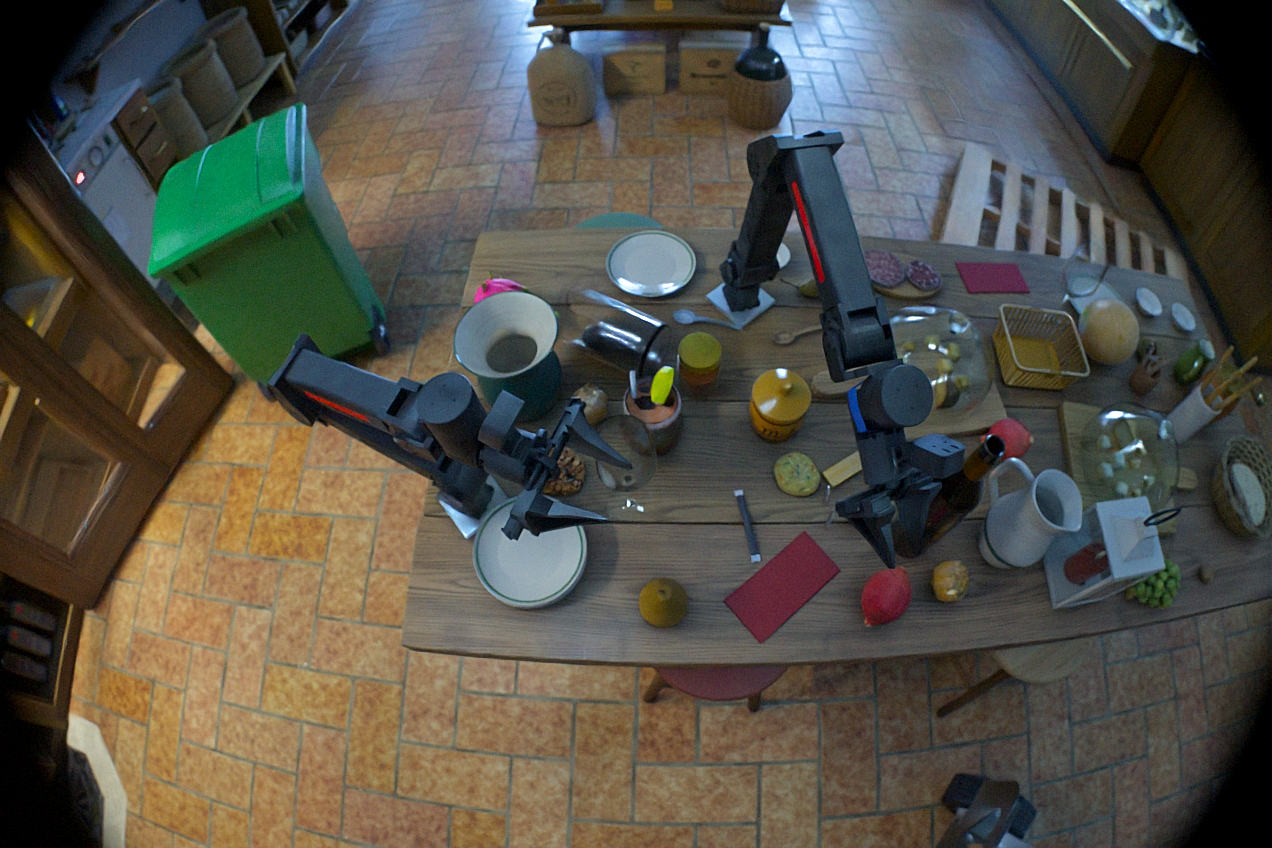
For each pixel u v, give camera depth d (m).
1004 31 3.166
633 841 1.332
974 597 0.842
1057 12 2.521
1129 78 2.079
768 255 0.924
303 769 1.408
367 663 1.556
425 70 2.937
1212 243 1.915
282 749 1.432
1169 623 1.457
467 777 1.414
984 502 0.911
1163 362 0.937
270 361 1.747
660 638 0.844
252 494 1.803
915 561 0.875
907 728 1.422
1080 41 2.391
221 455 1.875
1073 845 1.199
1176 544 0.844
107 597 1.630
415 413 0.692
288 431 1.907
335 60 3.138
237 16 2.331
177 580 1.665
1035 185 2.211
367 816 1.356
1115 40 2.102
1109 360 0.955
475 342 0.919
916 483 0.682
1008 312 1.002
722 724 1.465
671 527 0.919
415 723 1.480
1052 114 2.683
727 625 0.849
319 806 1.361
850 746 1.415
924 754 1.385
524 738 1.463
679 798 1.381
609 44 2.539
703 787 1.391
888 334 0.662
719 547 0.902
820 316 0.705
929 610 0.839
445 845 1.327
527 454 0.650
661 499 0.940
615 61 2.516
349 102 2.850
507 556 0.885
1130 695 1.375
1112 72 2.199
